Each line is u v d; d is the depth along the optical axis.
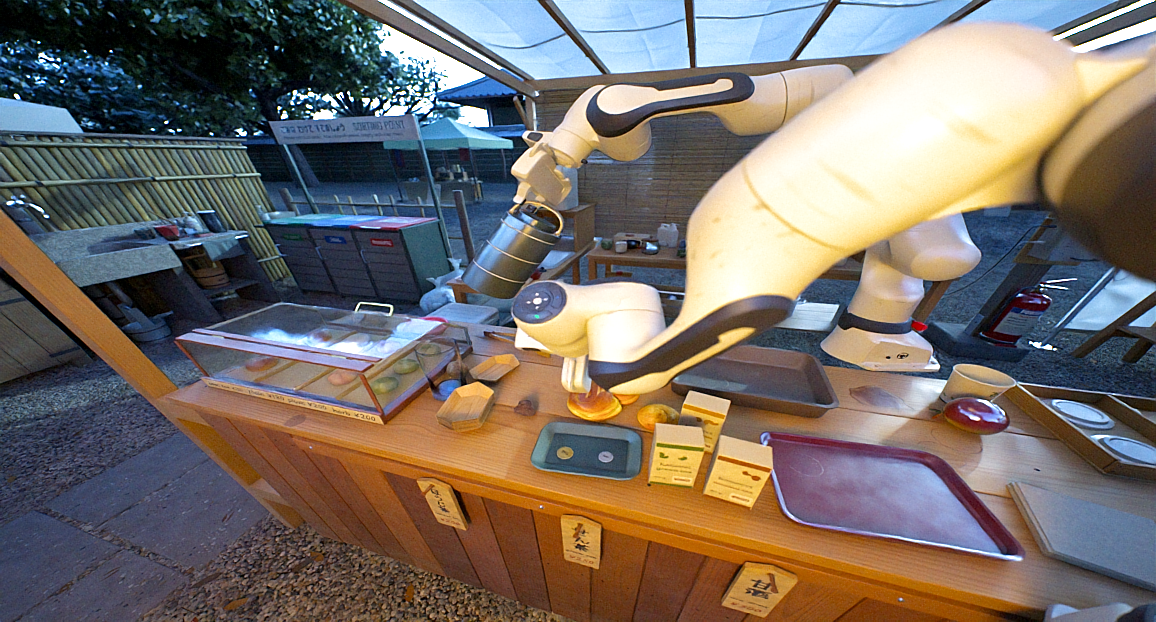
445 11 1.347
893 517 0.471
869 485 0.516
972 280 3.457
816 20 1.406
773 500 0.501
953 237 0.610
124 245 2.500
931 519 0.467
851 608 0.519
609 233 2.603
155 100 21.557
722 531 0.461
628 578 0.673
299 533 1.204
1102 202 0.112
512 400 0.716
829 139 0.177
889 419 0.651
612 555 0.633
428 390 0.752
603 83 2.085
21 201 2.080
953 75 0.143
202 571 1.086
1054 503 0.476
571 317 0.404
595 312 0.415
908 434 0.616
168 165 2.763
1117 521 0.452
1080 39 1.312
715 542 0.497
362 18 13.304
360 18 13.075
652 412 0.633
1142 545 0.424
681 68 2.027
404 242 2.634
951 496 0.498
